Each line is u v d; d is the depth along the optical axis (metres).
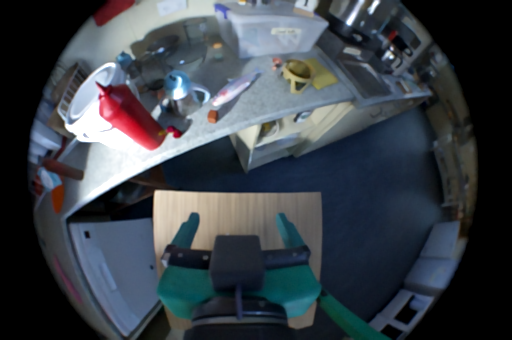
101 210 0.928
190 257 0.094
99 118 0.183
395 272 1.154
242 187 1.237
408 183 1.494
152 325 0.507
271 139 0.710
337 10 0.305
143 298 0.486
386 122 1.692
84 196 0.272
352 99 0.477
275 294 0.068
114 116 0.169
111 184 0.308
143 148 0.333
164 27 0.337
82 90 0.160
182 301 0.059
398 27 0.228
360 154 1.458
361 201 1.326
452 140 1.032
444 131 1.765
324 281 1.101
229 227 0.424
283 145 0.979
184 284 0.069
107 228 0.520
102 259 0.379
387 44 0.283
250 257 0.076
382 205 1.348
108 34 0.189
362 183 1.375
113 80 0.173
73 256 0.213
